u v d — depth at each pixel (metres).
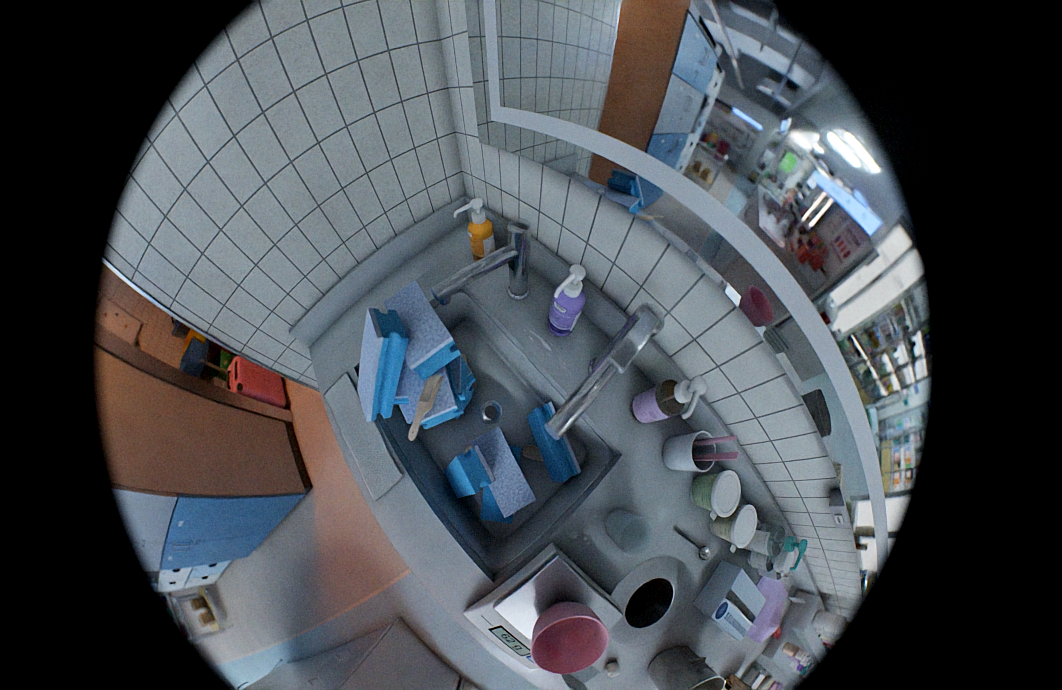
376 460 0.353
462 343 0.605
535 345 0.441
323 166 0.242
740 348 0.209
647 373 0.401
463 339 0.609
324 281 0.402
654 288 0.292
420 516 0.321
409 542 0.301
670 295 0.273
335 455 1.154
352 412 0.387
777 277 0.109
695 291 0.233
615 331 0.413
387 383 0.294
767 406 0.195
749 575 0.202
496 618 0.223
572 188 0.291
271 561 0.743
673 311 0.284
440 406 0.296
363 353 0.283
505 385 0.558
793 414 0.154
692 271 0.221
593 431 0.405
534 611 0.217
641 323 0.222
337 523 0.977
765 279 0.122
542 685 0.171
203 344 0.892
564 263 0.420
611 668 0.168
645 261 0.276
